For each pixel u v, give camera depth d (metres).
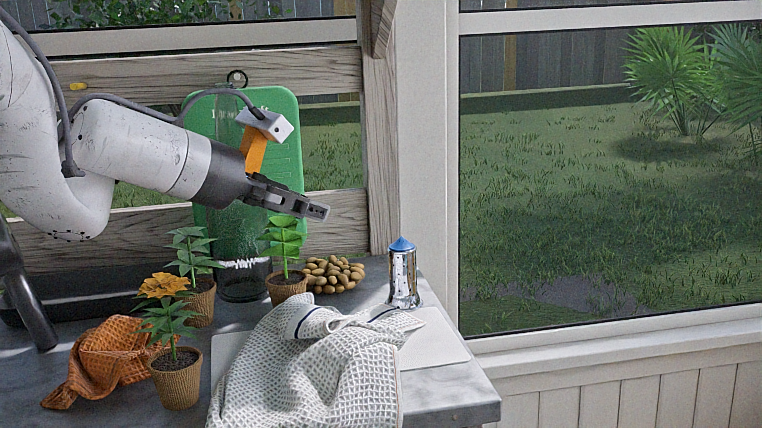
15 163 0.664
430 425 0.775
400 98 1.200
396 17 1.158
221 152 0.793
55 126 0.672
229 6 7.879
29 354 0.913
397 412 0.763
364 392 0.761
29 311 0.899
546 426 1.490
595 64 8.898
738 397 1.564
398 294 0.989
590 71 8.908
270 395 0.792
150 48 1.140
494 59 8.634
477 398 0.786
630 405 1.514
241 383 0.798
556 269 3.343
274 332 0.898
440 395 0.794
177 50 1.150
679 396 1.532
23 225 1.084
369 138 1.134
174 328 0.777
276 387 0.805
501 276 3.247
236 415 0.747
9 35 0.609
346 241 1.191
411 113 1.212
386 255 1.191
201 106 1.031
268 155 1.071
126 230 1.116
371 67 1.100
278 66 1.083
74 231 0.751
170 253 1.141
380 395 0.767
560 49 8.752
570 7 1.250
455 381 0.820
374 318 0.953
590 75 8.924
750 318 1.527
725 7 1.304
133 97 1.057
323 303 1.026
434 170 1.251
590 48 8.815
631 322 1.471
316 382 0.790
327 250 1.190
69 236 0.762
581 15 1.258
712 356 1.508
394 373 0.779
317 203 0.864
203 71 1.064
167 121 0.788
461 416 0.779
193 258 0.964
